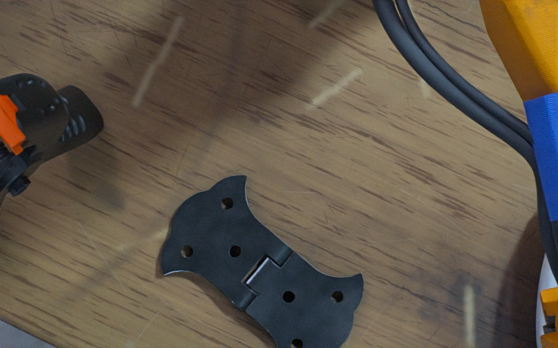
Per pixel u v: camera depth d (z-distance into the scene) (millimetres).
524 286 624
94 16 628
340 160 626
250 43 627
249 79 627
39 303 624
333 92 627
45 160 584
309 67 627
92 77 627
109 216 625
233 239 620
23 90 528
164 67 627
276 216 625
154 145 626
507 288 624
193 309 624
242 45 627
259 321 618
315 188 625
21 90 527
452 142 626
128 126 626
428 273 624
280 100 626
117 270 624
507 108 627
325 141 626
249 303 618
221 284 618
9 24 627
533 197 625
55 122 536
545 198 345
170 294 624
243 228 620
